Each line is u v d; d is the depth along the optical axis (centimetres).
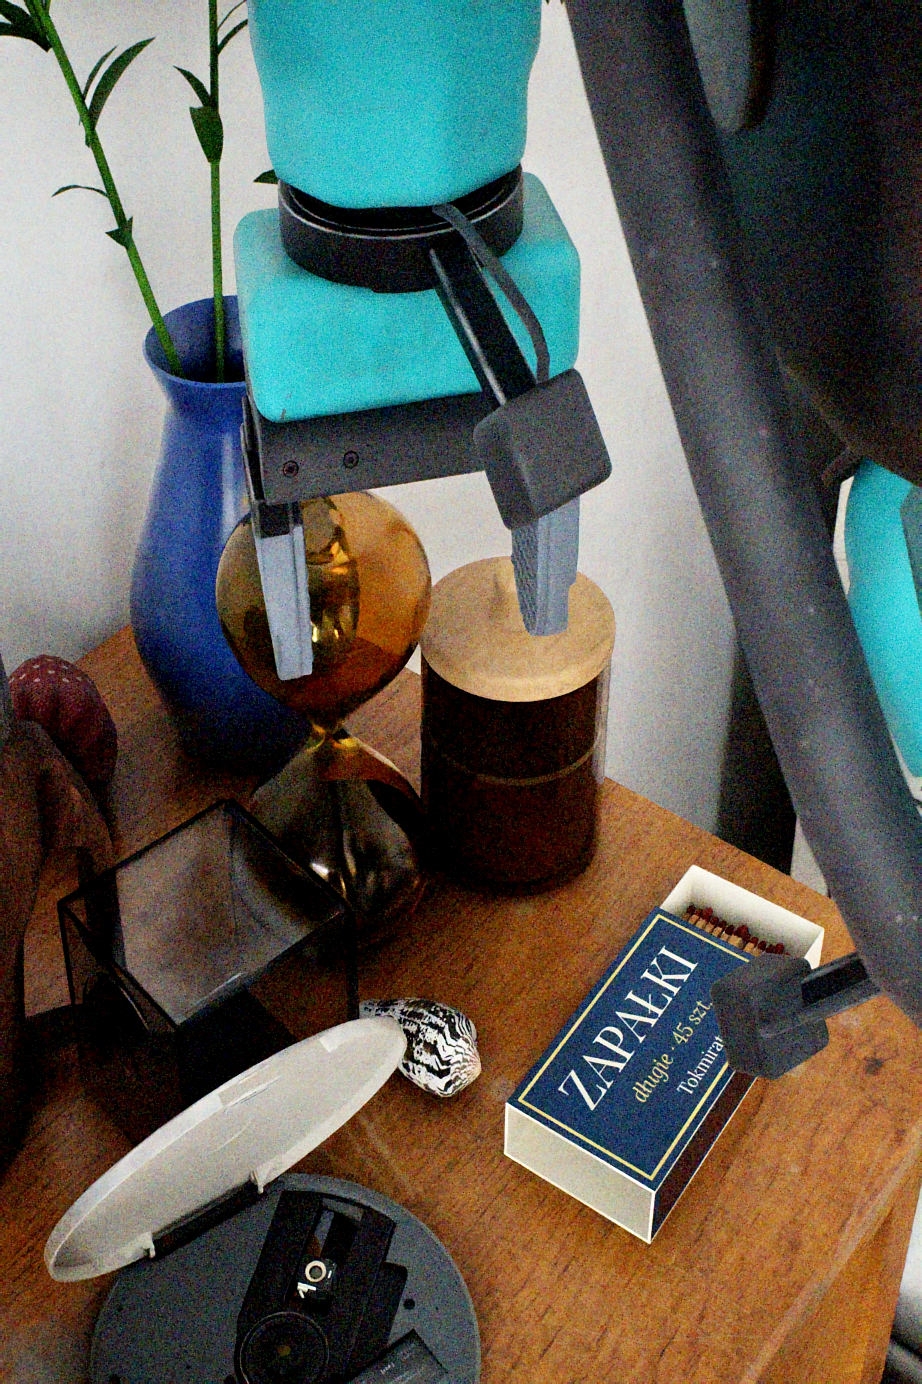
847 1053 67.2
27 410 82.0
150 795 79.3
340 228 46.4
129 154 81.8
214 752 79.1
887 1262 71.4
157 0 80.1
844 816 9.4
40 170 78.0
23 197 77.8
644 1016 65.6
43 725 74.3
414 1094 66.4
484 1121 65.4
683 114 9.2
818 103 8.1
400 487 107.5
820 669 9.3
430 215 46.4
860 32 7.0
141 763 81.0
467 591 72.0
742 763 165.4
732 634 153.8
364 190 45.2
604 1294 59.9
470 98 44.4
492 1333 58.9
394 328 48.0
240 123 86.7
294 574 52.4
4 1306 60.3
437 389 49.2
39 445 83.3
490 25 43.3
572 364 49.7
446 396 49.6
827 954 70.9
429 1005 65.8
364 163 44.8
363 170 44.9
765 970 51.2
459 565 115.6
